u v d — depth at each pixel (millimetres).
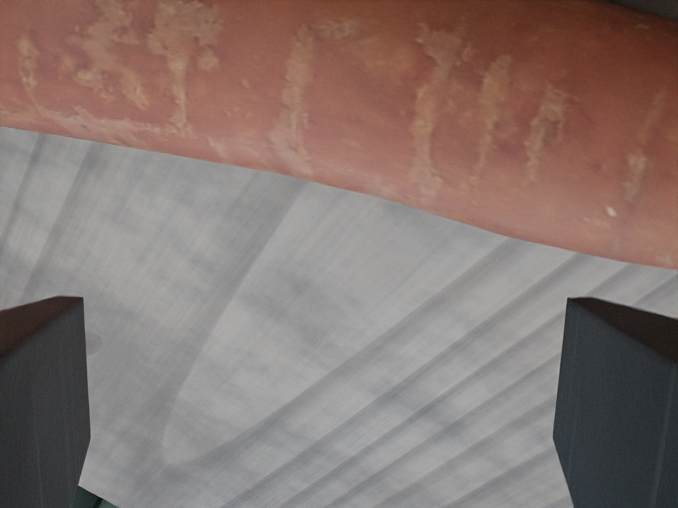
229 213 194
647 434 82
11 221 220
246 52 130
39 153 201
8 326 85
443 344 200
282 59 129
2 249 229
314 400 230
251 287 208
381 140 129
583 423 94
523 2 128
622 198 125
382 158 130
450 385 209
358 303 200
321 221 187
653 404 81
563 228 129
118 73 134
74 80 136
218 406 246
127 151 191
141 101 135
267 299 209
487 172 128
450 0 128
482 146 127
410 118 128
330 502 261
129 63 133
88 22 133
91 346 246
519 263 178
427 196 132
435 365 206
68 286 231
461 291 188
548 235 131
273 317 213
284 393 232
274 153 135
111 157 194
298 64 129
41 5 134
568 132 124
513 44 126
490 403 209
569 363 96
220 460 265
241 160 138
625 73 124
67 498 94
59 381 90
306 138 132
